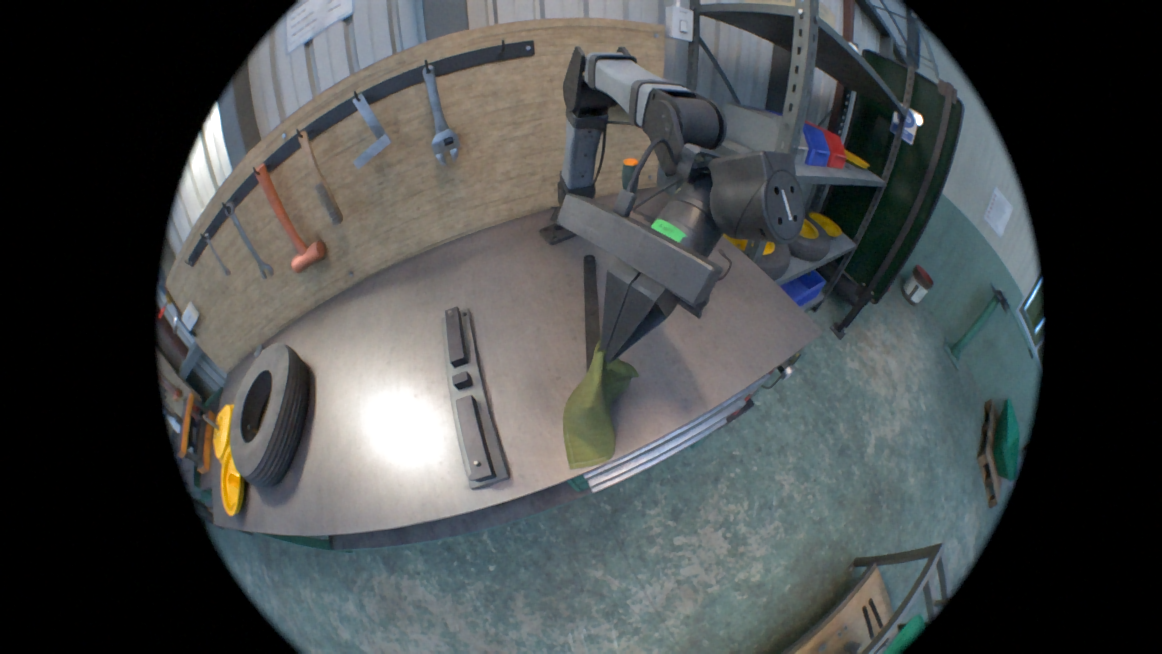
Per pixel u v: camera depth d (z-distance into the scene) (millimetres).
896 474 832
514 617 672
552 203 768
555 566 840
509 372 447
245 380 302
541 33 388
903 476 805
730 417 1212
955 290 1201
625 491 1043
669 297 245
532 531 934
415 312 540
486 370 450
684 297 164
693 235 228
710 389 417
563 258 625
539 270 602
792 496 937
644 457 556
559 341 484
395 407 400
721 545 856
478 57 380
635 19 476
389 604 578
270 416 263
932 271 1478
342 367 449
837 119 867
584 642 608
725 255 626
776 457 1069
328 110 276
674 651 551
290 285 480
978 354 924
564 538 919
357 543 646
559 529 944
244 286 350
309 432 344
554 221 731
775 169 154
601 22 401
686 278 161
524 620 667
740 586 717
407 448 357
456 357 433
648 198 277
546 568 833
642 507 996
